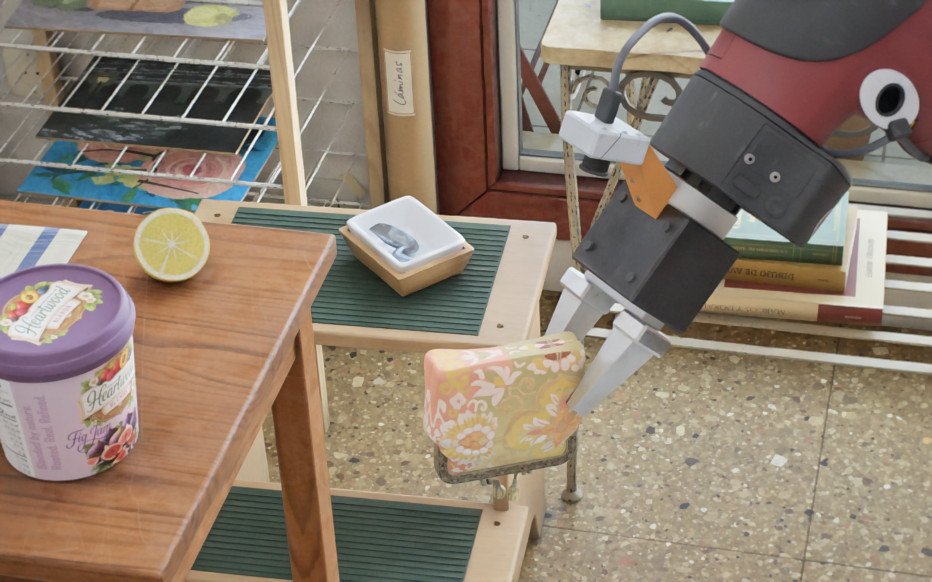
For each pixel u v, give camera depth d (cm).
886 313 251.4
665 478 265.7
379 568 222.3
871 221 262.8
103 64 279.7
